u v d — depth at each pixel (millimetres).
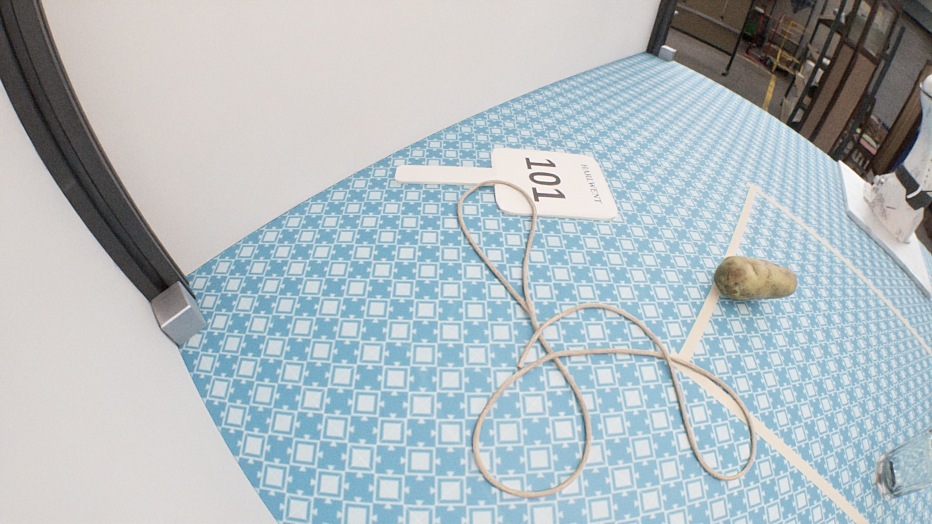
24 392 63
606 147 519
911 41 2759
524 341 318
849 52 1111
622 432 268
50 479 55
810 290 369
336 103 364
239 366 287
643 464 251
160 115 232
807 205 494
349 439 259
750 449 251
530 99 600
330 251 370
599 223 413
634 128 568
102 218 207
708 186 484
